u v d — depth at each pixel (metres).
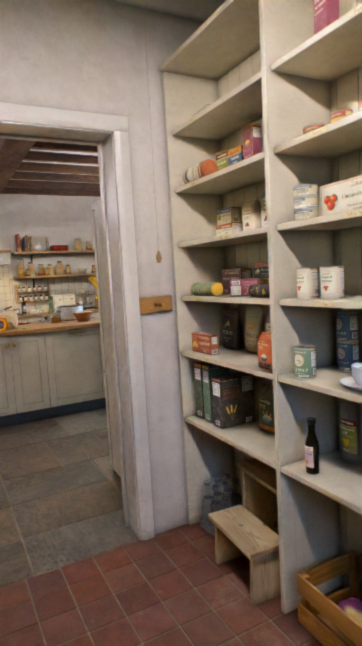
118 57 2.153
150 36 2.221
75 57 2.061
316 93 1.705
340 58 1.536
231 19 1.814
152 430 2.355
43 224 6.877
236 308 2.308
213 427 2.213
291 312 1.712
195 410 2.437
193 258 2.375
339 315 1.687
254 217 2.091
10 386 4.311
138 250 2.259
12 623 1.826
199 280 2.400
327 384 1.524
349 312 1.664
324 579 1.772
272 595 1.885
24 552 2.304
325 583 1.885
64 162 4.861
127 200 2.194
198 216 2.374
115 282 2.309
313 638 1.671
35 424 4.389
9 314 4.382
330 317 1.807
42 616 1.855
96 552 2.270
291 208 1.682
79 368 4.618
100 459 3.444
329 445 1.848
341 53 1.500
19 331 4.290
